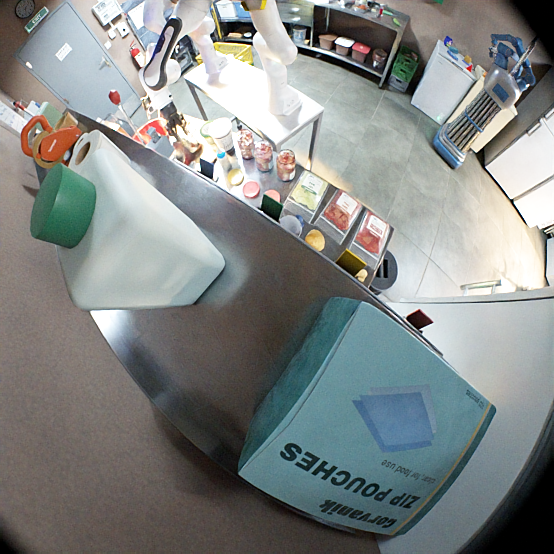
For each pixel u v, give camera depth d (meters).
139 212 0.076
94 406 0.118
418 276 1.350
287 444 0.098
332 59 1.966
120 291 0.092
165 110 0.631
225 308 0.208
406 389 0.089
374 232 0.656
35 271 0.169
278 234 0.211
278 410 0.121
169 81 0.519
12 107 0.579
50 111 0.342
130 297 0.103
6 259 0.129
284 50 0.513
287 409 0.108
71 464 0.061
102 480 0.069
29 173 0.322
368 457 0.084
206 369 0.199
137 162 0.279
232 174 0.853
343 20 1.516
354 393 0.097
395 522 0.057
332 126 1.758
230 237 0.221
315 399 0.101
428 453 0.071
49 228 0.056
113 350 0.194
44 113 0.326
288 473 0.093
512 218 1.060
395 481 0.072
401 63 1.387
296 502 0.086
